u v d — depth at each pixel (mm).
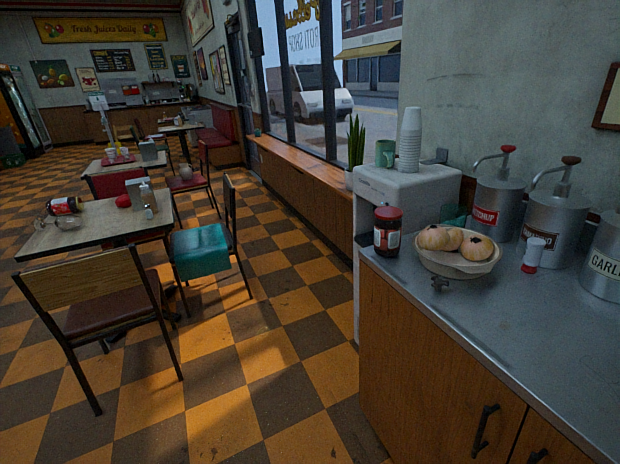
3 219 3911
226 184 2004
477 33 1089
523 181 981
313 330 1924
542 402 539
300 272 2495
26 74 7770
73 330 1383
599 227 748
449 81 1239
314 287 2310
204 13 5462
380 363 1082
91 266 1240
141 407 1531
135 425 1452
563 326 688
